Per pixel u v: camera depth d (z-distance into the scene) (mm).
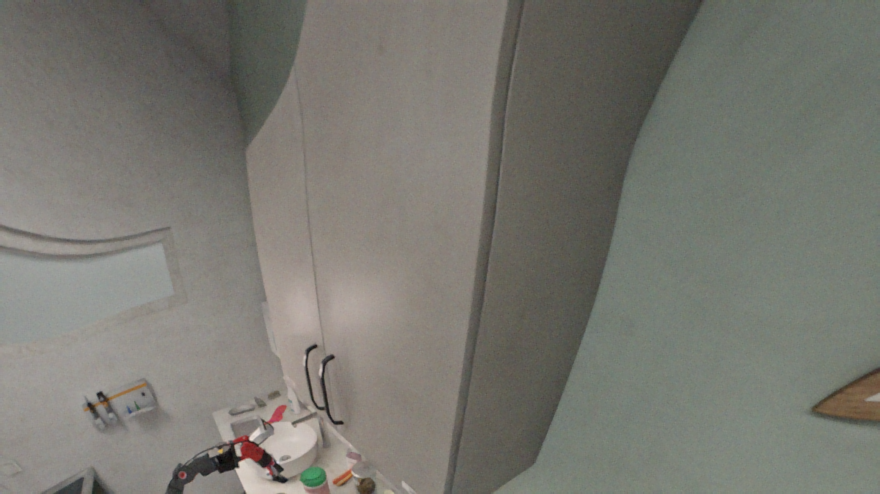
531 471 699
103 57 778
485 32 132
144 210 976
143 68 809
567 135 193
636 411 450
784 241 210
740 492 349
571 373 517
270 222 534
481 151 177
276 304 711
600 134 213
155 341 1421
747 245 225
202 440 1958
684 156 230
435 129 189
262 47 672
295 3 526
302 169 361
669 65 220
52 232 850
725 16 206
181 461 1931
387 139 229
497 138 168
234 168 1101
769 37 198
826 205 197
